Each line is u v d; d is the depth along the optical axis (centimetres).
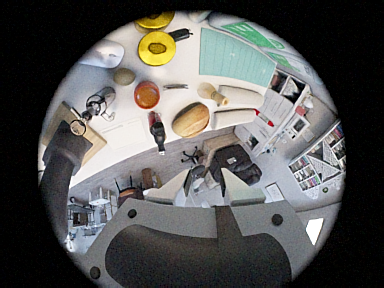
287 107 63.7
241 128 171.9
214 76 19.5
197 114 23.9
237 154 169.4
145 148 33.8
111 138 22.2
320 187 57.0
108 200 164.3
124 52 6.6
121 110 17.7
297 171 90.3
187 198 301.1
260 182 216.7
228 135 207.0
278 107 76.0
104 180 146.9
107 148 24.0
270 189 183.7
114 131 21.1
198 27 5.9
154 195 6.0
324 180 44.0
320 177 51.9
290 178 123.5
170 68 14.4
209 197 303.5
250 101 28.0
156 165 196.4
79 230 161.9
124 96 15.2
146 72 13.0
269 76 20.5
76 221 158.7
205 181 314.6
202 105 24.7
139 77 13.3
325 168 40.9
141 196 172.3
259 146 144.8
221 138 200.1
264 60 13.8
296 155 101.9
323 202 47.1
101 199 141.3
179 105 25.1
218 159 171.5
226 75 19.6
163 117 26.4
